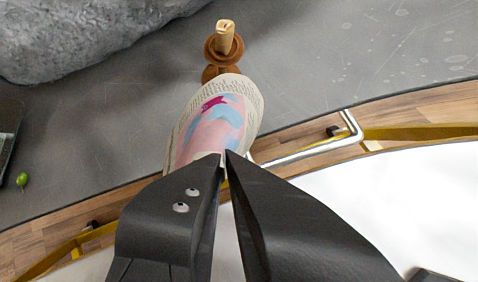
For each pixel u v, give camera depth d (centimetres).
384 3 38.4
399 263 45.4
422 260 45.2
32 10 30.5
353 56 37.8
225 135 14.6
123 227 7.0
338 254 5.9
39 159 46.0
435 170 46.3
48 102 47.7
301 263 5.9
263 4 42.0
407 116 100.4
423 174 46.4
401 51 36.9
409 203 46.1
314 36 39.4
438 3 37.4
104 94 45.5
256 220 6.8
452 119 98.8
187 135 18.7
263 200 7.7
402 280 5.7
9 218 45.2
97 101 45.5
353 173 47.7
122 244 6.9
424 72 36.1
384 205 46.4
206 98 21.7
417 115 100.1
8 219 45.2
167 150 24.5
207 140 14.0
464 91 99.8
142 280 6.3
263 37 41.1
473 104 98.9
